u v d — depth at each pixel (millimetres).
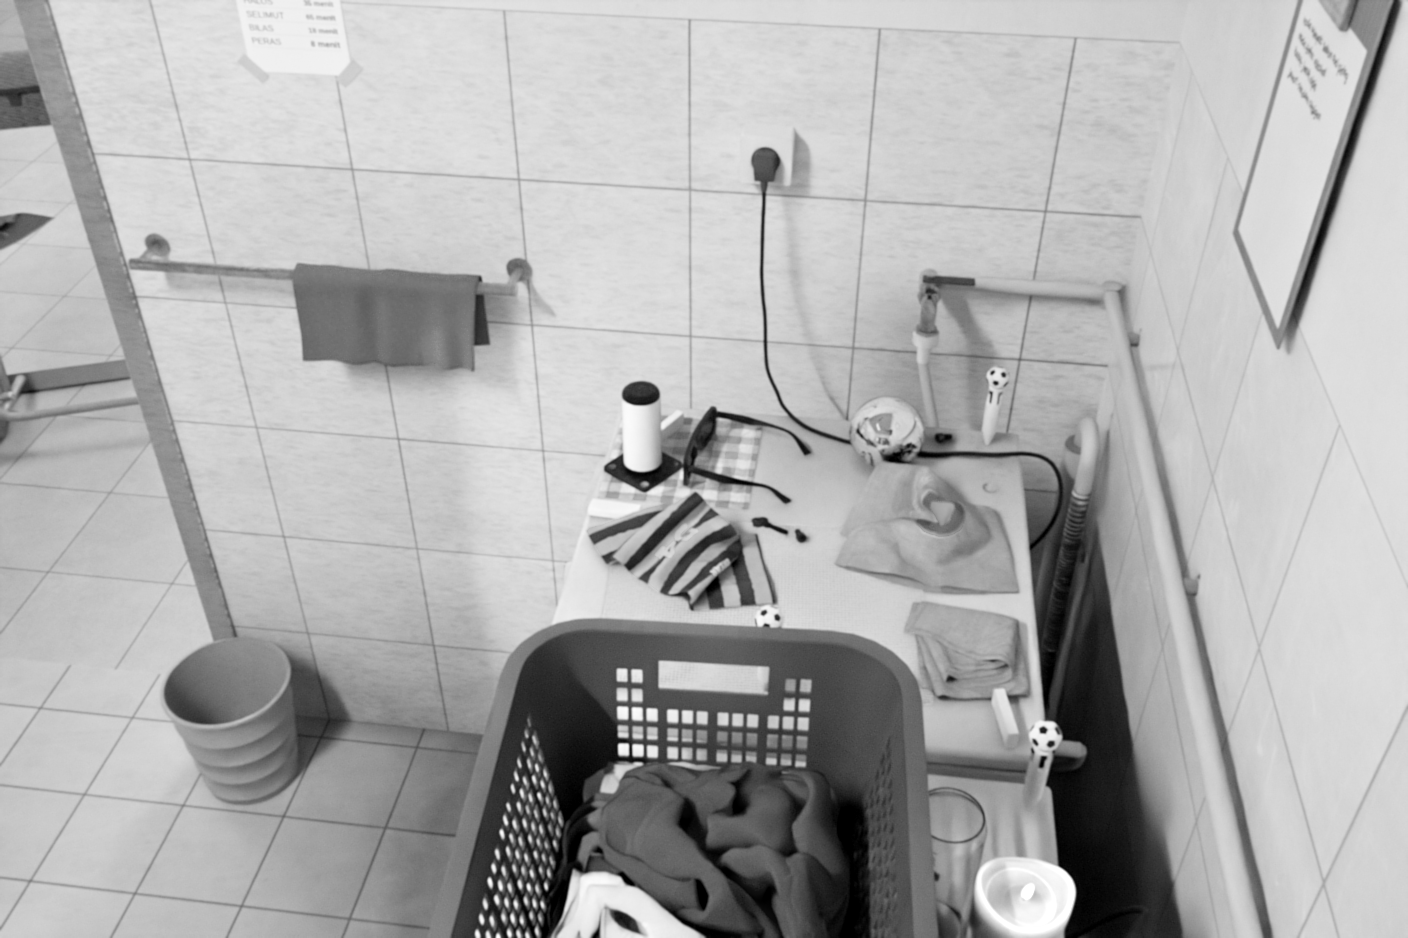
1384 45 1026
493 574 2455
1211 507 1396
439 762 2678
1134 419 1660
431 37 1846
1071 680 2108
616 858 1117
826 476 1806
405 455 2309
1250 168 1305
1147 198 1842
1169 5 1697
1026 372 2051
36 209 4595
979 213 1902
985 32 1747
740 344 2085
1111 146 1818
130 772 2654
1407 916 861
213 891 2437
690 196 1943
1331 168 1080
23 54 3192
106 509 3307
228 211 2057
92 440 3535
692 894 1082
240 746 2465
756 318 2053
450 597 2506
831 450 1853
